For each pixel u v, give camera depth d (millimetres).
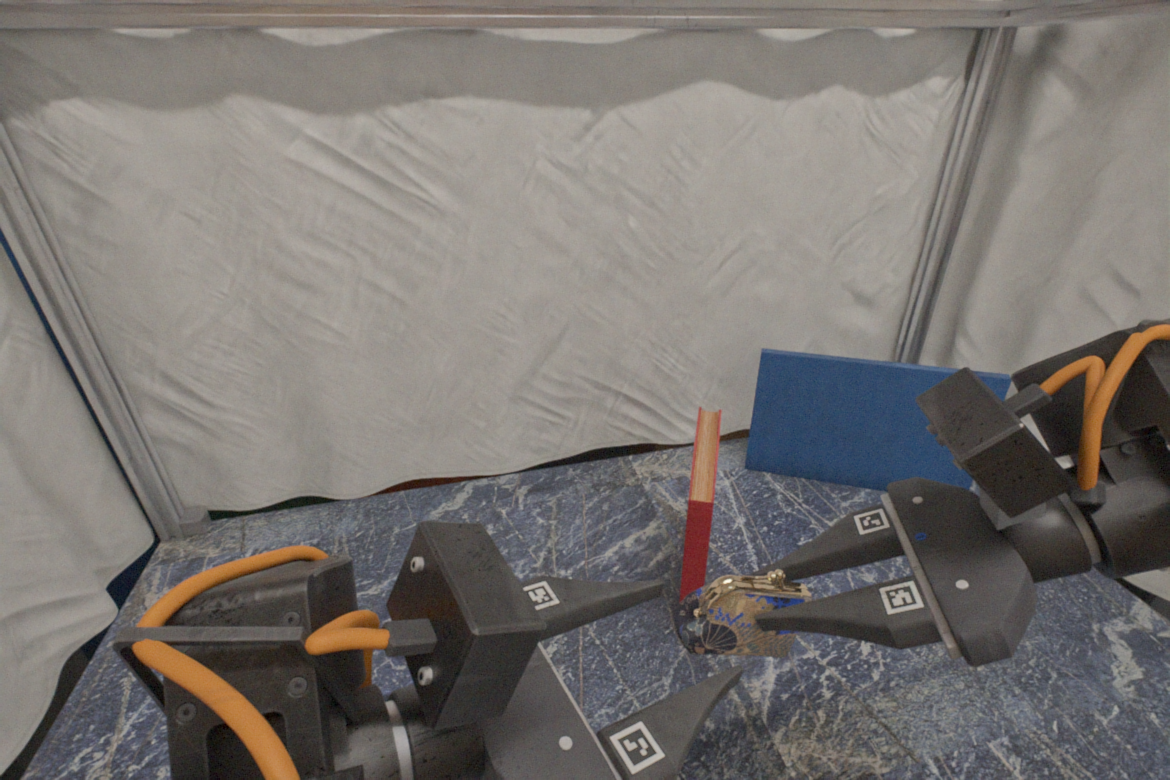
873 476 897
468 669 199
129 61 609
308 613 198
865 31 773
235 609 194
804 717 590
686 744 263
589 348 921
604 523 850
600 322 905
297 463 885
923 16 741
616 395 975
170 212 680
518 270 818
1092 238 726
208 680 165
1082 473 277
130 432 744
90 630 685
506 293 825
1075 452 300
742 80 764
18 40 579
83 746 575
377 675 639
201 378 775
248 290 747
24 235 623
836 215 901
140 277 702
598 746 260
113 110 620
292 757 191
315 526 853
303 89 662
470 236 775
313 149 692
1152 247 676
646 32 714
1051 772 541
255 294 749
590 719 592
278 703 192
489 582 222
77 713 605
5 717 558
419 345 839
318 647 186
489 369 870
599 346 925
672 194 815
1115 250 706
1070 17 681
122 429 740
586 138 766
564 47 705
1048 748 560
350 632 194
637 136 774
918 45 799
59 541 641
